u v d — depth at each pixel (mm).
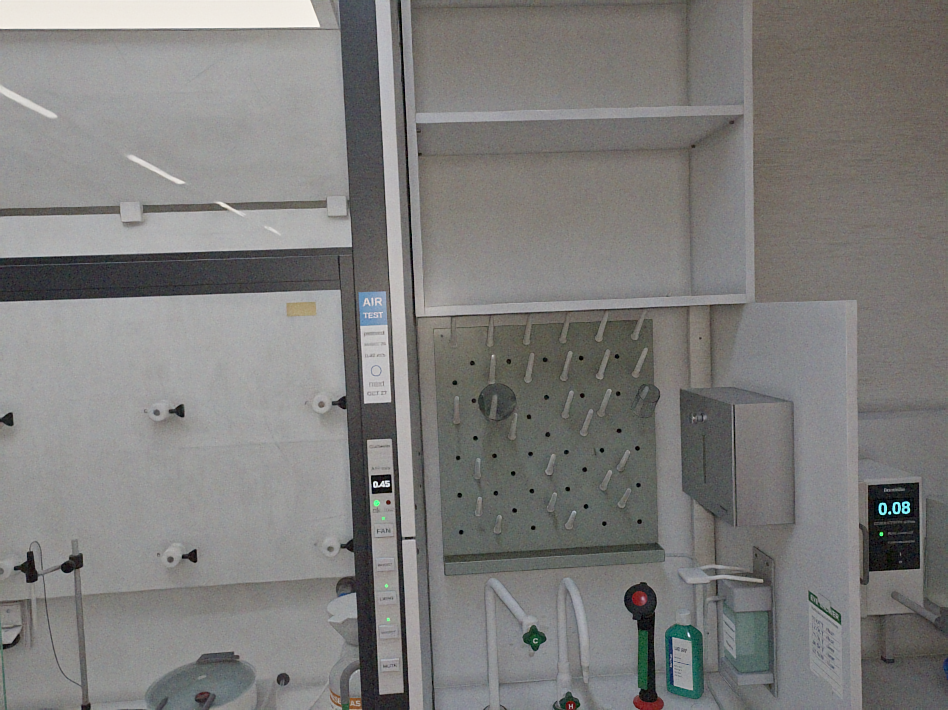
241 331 1669
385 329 983
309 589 1794
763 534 1514
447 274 1817
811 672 1348
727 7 1578
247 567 1731
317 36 1296
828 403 1245
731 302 1542
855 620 1215
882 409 1929
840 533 1228
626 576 1787
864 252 1899
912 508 1611
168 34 1274
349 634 1513
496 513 1732
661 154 1834
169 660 1782
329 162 1557
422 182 1799
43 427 1653
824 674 1301
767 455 1364
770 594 1473
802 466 1342
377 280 979
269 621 1793
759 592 1471
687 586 1799
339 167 1571
